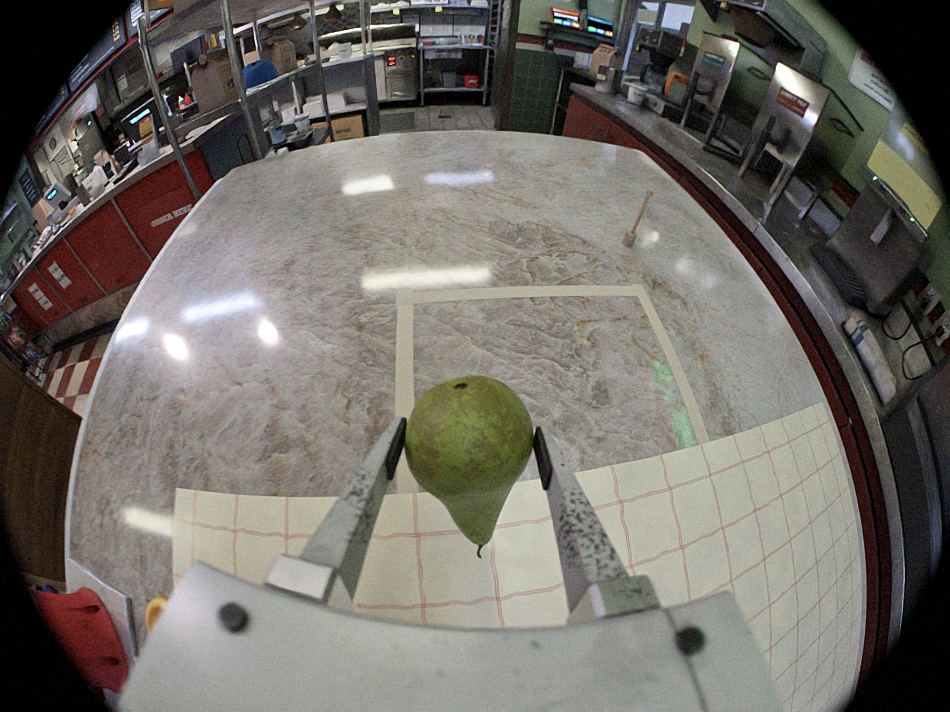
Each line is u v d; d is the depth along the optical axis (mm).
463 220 472
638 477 278
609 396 324
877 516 217
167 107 1430
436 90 3156
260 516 237
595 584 63
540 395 321
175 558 194
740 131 801
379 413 302
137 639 120
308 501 251
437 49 2628
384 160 599
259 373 315
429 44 2585
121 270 989
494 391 131
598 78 1107
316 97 1819
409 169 572
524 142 692
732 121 817
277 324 352
